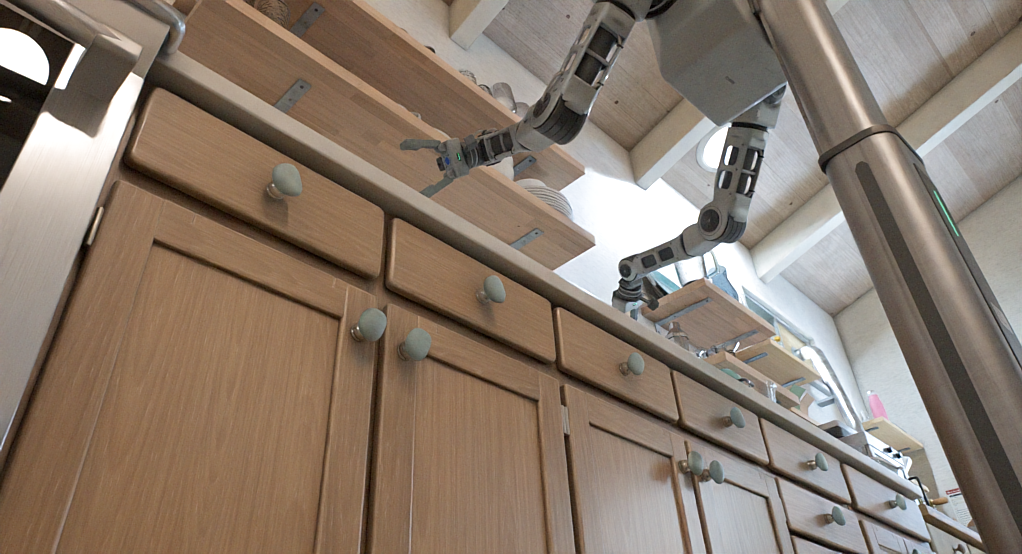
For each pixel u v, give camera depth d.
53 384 0.637
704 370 1.584
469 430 1.004
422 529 0.868
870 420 3.964
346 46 1.925
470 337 1.117
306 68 1.615
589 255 2.827
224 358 0.780
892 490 2.226
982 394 0.819
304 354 0.859
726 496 1.456
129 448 0.667
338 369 0.876
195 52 1.569
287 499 0.759
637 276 1.933
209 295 0.802
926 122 3.869
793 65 1.237
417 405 0.954
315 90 1.666
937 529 2.541
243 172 0.907
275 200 0.925
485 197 1.989
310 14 1.837
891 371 4.609
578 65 1.398
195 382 0.743
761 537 1.485
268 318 0.845
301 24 1.859
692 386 1.550
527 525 1.002
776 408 1.788
